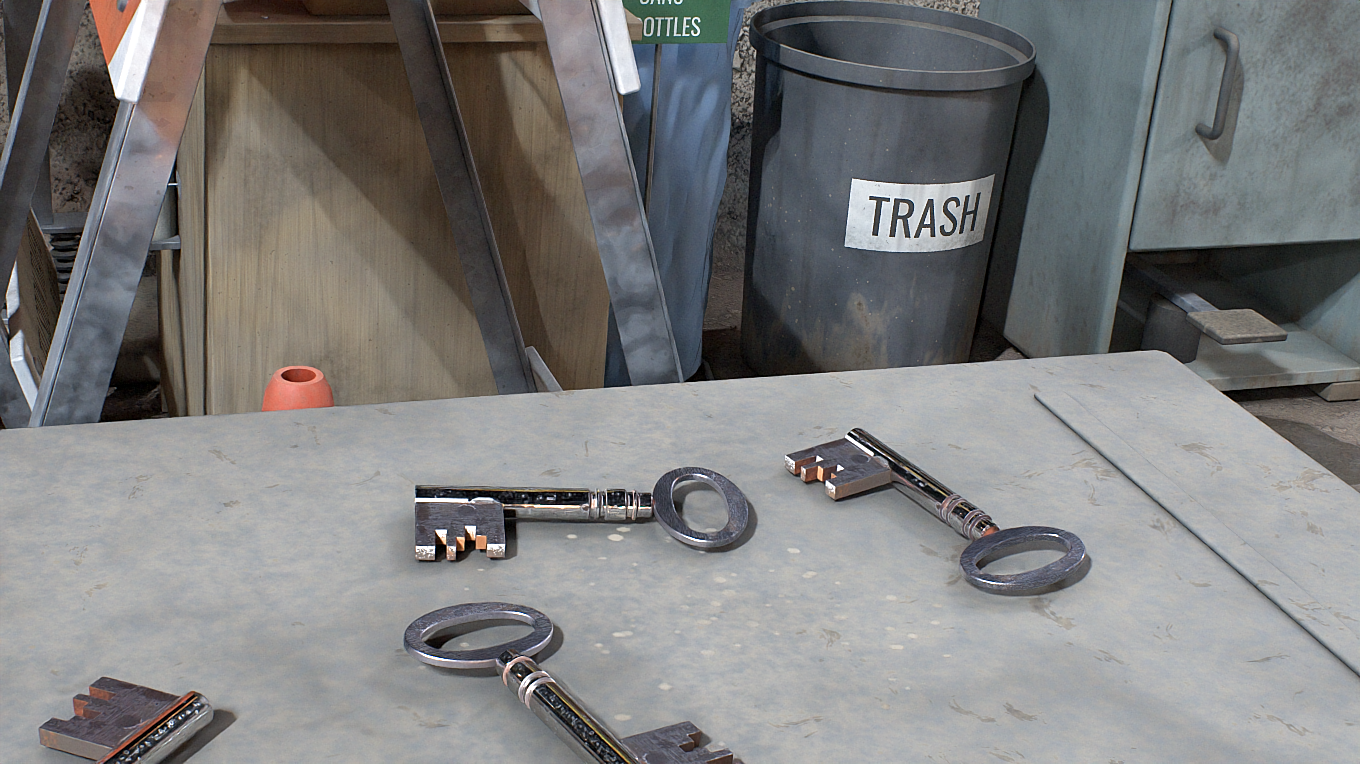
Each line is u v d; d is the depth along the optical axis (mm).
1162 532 774
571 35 997
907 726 632
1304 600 725
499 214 1753
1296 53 2374
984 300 2734
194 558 694
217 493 740
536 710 609
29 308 1803
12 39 2267
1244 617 716
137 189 989
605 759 581
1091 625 701
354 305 1742
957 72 2305
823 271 2435
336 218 1703
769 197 2462
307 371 1361
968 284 2489
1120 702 655
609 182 1038
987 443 838
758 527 750
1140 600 721
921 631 688
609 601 690
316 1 1634
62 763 577
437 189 1723
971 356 2696
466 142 1608
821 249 2425
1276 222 2471
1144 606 717
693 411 844
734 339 2683
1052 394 885
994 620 699
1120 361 937
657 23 2161
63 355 1012
